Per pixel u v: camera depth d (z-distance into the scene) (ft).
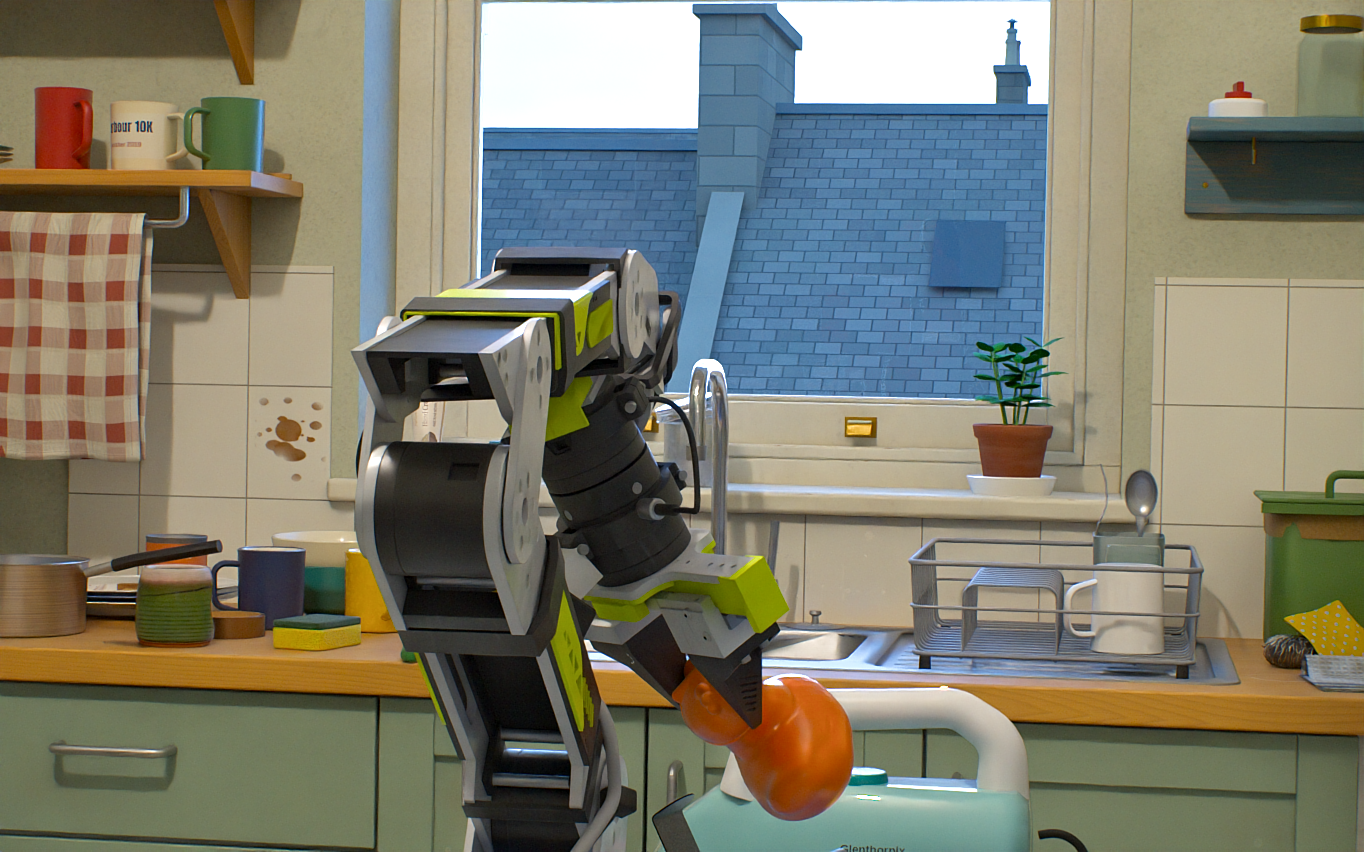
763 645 4.549
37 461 12.008
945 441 11.966
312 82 11.759
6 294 11.355
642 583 4.556
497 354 3.616
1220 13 11.104
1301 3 11.049
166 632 9.912
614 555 4.562
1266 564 10.711
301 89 11.768
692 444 4.471
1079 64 11.832
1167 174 11.154
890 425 12.006
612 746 4.310
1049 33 11.889
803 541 11.413
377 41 11.920
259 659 9.733
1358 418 11.020
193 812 9.859
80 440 11.294
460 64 12.299
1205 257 11.135
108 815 9.914
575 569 4.532
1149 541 10.525
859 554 11.375
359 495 3.708
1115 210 11.754
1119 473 11.776
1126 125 11.739
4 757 9.978
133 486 11.908
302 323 11.762
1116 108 11.744
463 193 12.309
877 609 11.367
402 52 12.275
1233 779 9.231
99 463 11.932
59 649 9.865
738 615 4.489
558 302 3.943
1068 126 11.845
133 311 11.211
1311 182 11.006
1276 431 11.076
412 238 12.286
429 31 12.252
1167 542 11.159
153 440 11.888
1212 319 11.110
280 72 11.782
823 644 10.957
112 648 9.896
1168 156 11.151
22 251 11.293
